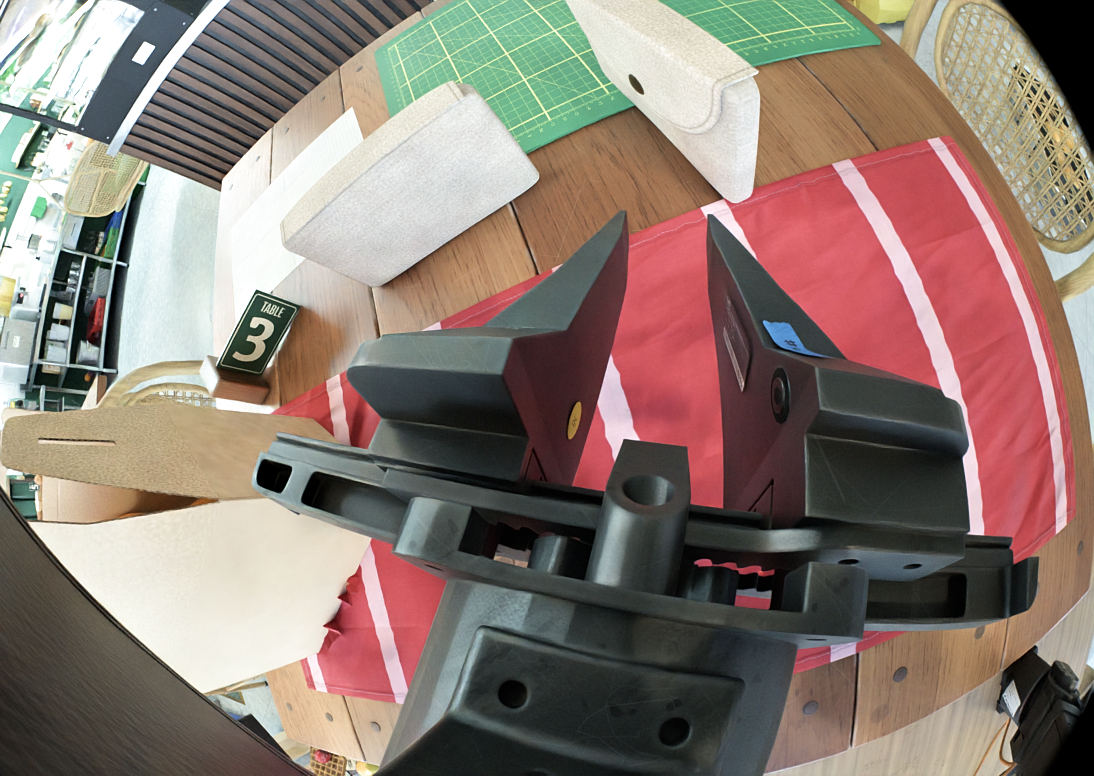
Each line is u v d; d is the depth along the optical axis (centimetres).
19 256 254.3
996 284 9.6
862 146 14.7
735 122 13.0
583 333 8.2
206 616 21.3
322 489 9.2
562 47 25.8
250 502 20.5
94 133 78.9
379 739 30.7
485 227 28.8
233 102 93.0
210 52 73.2
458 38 31.6
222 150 109.3
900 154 13.0
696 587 5.1
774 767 15.3
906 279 14.1
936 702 9.7
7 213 235.2
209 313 200.7
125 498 24.2
